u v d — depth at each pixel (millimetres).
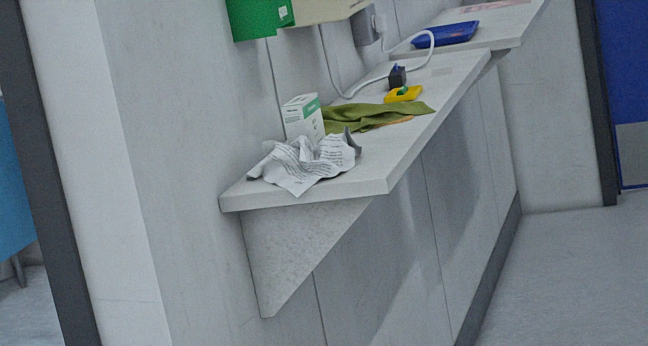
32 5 1503
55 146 1548
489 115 4201
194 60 1762
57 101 1530
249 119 1951
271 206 1766
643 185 4636
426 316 2961
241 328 1816
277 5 1925
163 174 1617
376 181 1713
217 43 1855
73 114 1529
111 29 1517
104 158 1534
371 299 2511
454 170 3498
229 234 1814
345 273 2356
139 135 1560
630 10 4473
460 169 3586
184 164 1686
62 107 1530
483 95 4130
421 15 3311
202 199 1732
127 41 1557
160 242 1583
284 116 1911
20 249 4960
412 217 2939
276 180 1815
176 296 1611
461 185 3573
